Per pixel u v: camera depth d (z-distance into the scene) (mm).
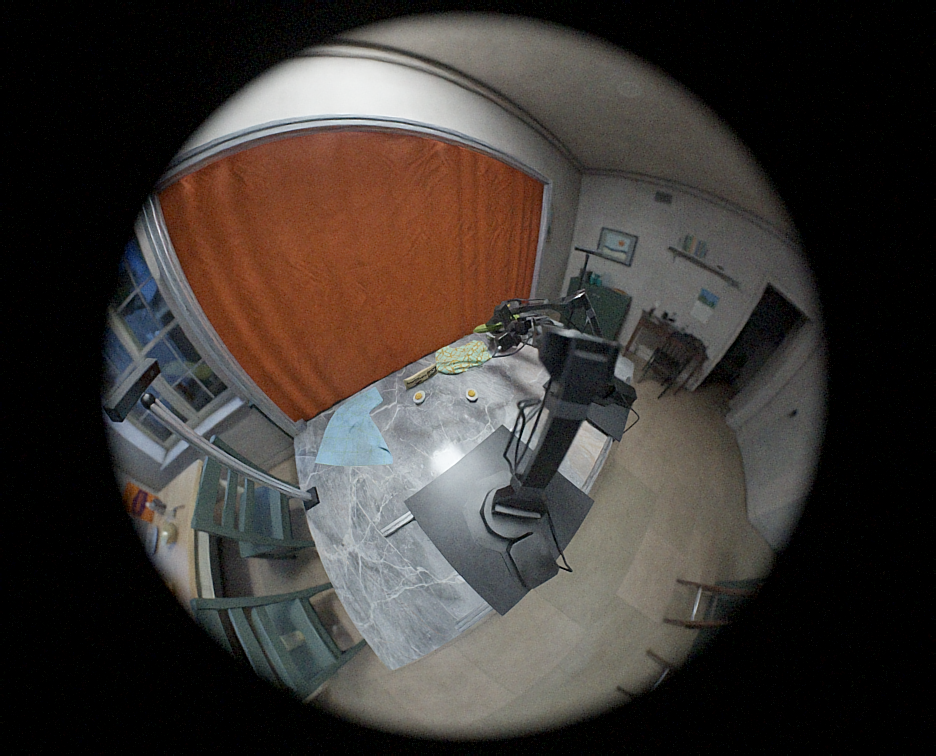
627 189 1075
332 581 202
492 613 474
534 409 597
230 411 582
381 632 130
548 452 200
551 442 194
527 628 373
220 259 138
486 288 874
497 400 655
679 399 1486
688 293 1170
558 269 2436
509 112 510
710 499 530
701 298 1029
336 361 555
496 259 804
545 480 219
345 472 439
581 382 160
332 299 443
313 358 489
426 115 394
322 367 528
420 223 475
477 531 322
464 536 320
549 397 193
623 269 1828
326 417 584
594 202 1551
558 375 179
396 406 636
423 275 614
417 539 326
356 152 208
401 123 184
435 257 600
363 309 536
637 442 1189
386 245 455
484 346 863
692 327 1288
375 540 311
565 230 1957
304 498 329
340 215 313
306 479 398
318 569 538
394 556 287
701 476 729
